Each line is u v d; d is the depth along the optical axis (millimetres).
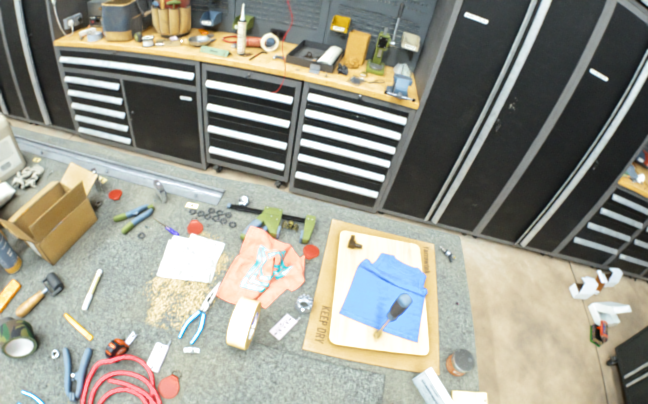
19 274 744
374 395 732
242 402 669
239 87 1841
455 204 2140
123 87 1978
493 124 1690
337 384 741
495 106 1606
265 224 1066
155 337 742
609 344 1757
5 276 722
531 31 1287
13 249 795
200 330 776
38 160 1103
